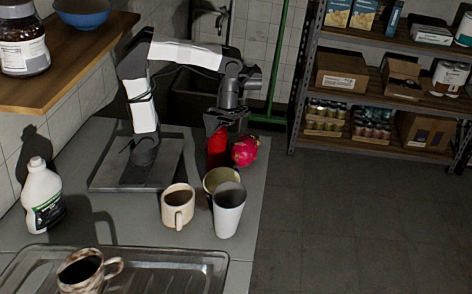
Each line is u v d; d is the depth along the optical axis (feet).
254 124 8.609
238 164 4.053
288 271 6.044
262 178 4.050
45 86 2.568
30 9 2.451
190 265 3.133
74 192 3.483
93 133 4.101
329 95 7.466
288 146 8.440
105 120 4.294
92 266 2.914
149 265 3.079
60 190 3.126
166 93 7.151
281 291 5.767
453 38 7.779
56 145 3.745
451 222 7.590
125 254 3.104
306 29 8.285
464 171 8.992
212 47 3.425
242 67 3.659
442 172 8.793
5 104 2.370
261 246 6.303
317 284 5.968
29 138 3.321
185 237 3.325
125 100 5.233
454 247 7.103
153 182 3.668
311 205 7.212
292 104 9.276
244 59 8.554
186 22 7.735
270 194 7.229
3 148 3.040
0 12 2.354
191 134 4.381
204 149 4.227
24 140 3.263
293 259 6.229
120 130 4.212
